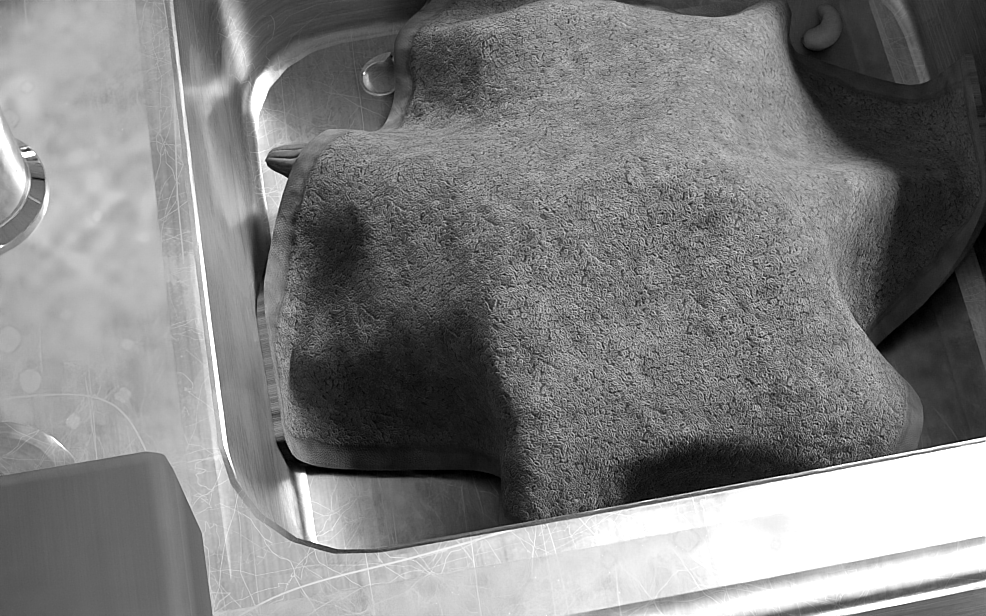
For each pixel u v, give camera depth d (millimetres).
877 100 949
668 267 815
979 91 899
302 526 864
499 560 697
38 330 740
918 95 947
